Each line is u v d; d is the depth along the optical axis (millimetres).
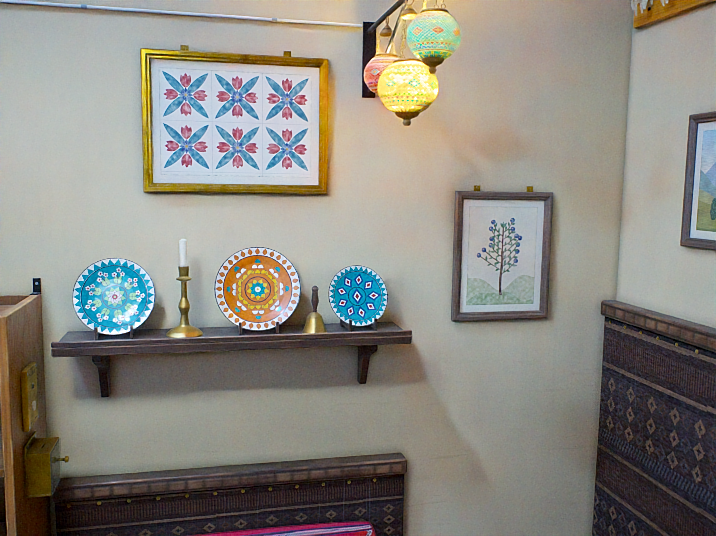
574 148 2146
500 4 2037
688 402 1846
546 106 2108
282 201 1961
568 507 2298
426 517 2183
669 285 1986
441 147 2048
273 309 1900
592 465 2299
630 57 2152
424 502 2175
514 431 2218
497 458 2215
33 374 1690
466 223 2086
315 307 1880
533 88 2092
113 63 1817
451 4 2003
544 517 2281
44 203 1820
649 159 2068
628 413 2110
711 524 1768
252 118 1906
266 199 1950
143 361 1927
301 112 1935
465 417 2172
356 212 2013
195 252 1923
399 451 2135
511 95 2078
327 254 2009
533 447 2240
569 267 2192
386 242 2045
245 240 1950
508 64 2065
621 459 2149
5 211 1801
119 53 1817
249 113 1903
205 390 1976
